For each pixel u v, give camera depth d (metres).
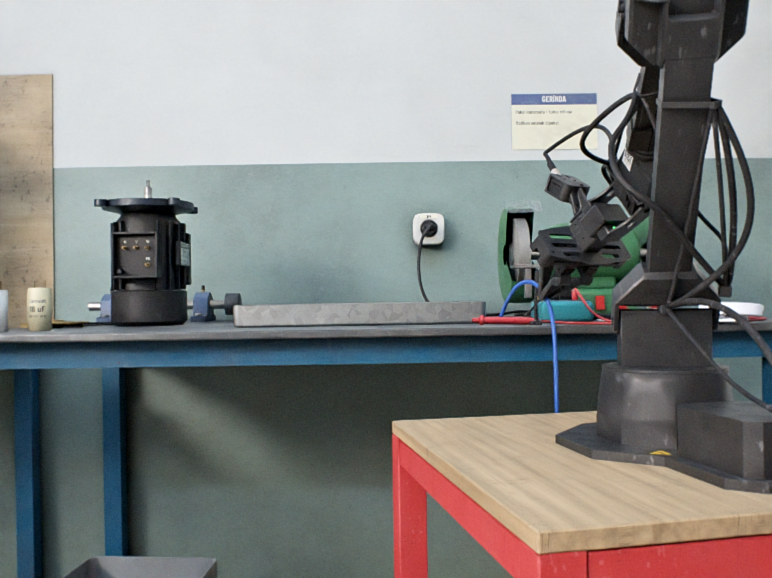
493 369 1.756
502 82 1.764
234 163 1.758
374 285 1.757
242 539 1.748
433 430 0.886
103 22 1.760
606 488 0.604
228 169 1.758
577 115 1.762
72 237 1.754
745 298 1.761
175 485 1.749
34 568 1.686
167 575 1.363
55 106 1.757
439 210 1.759
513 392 1.756
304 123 1.760
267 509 1.749
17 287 1.748
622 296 0.753
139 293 1.326
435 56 1.763
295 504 1.750
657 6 0.634
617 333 0.778
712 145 1.765
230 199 1.757
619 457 0.699
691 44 0.626
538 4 1.766
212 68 1.760
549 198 1.761
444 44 1.764
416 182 1.760
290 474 1.750
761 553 0.529
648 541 0.511
